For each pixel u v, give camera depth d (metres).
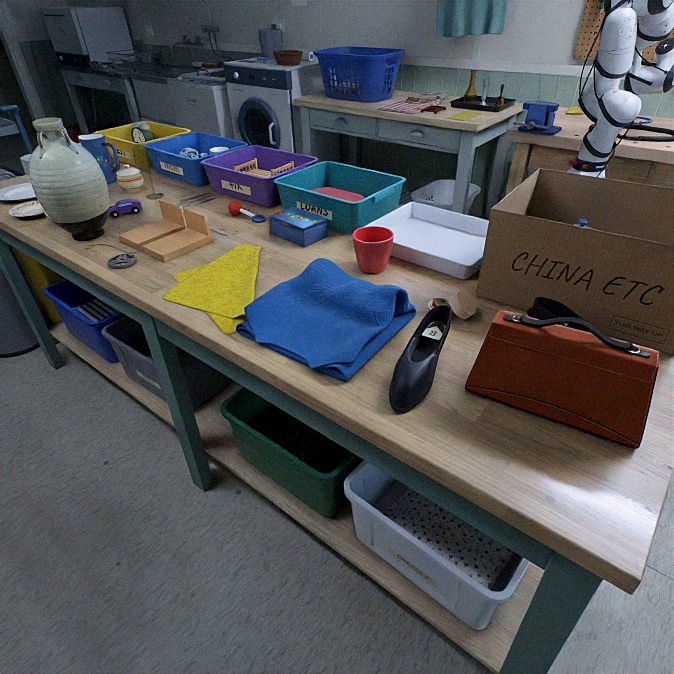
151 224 1.507
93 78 4.426
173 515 1.665
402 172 3.473
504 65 2.721
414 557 1.184
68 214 1.372
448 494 0.830
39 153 1.307
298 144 3.300
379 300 1.032
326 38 3.353
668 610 1.386
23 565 1.537
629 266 0.926
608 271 0.953
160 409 1.804
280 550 1.552
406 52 3.044
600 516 0.680
